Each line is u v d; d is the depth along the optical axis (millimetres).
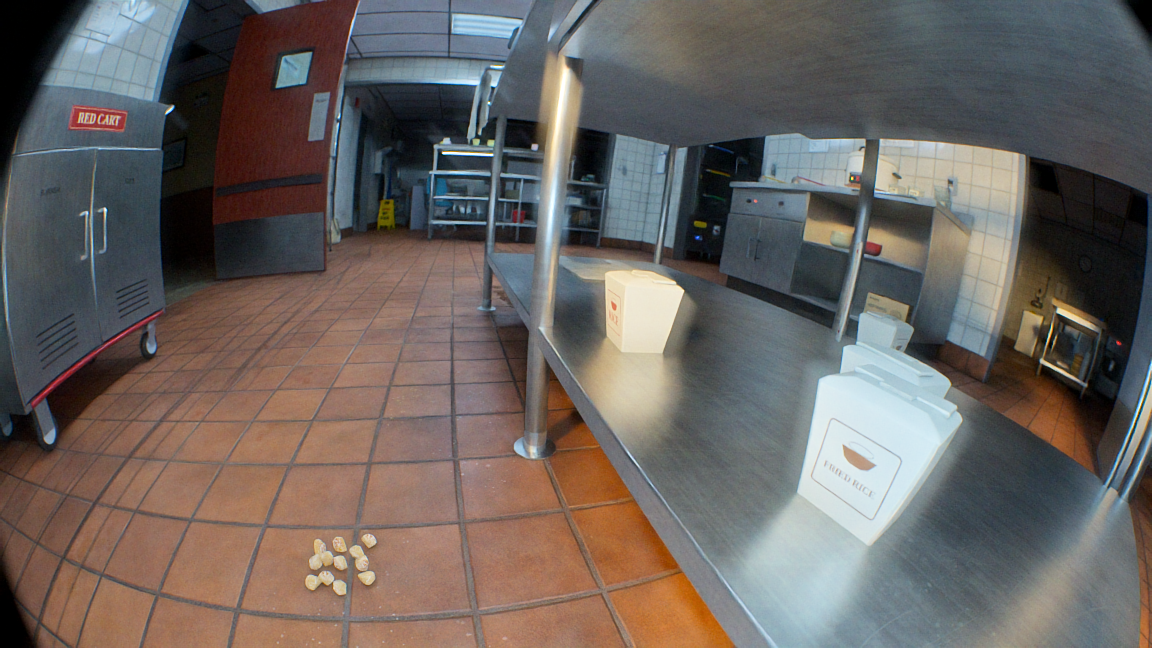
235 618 249
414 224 7028
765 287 2801
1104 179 1297
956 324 1853
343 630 305
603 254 4537
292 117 1634
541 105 1168
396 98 5752
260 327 1107
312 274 2097
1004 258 1462
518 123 8472
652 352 562
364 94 4407
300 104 1620
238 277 1873
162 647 145
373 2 2091
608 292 580
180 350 812
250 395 690
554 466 675
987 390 1545
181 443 463
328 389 793
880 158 1829
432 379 928
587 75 850
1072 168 1710
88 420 342
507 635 360
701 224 5161
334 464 563
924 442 182
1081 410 1580
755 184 2644
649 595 439
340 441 626
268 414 643
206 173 2948
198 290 1572
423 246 3856
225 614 245
